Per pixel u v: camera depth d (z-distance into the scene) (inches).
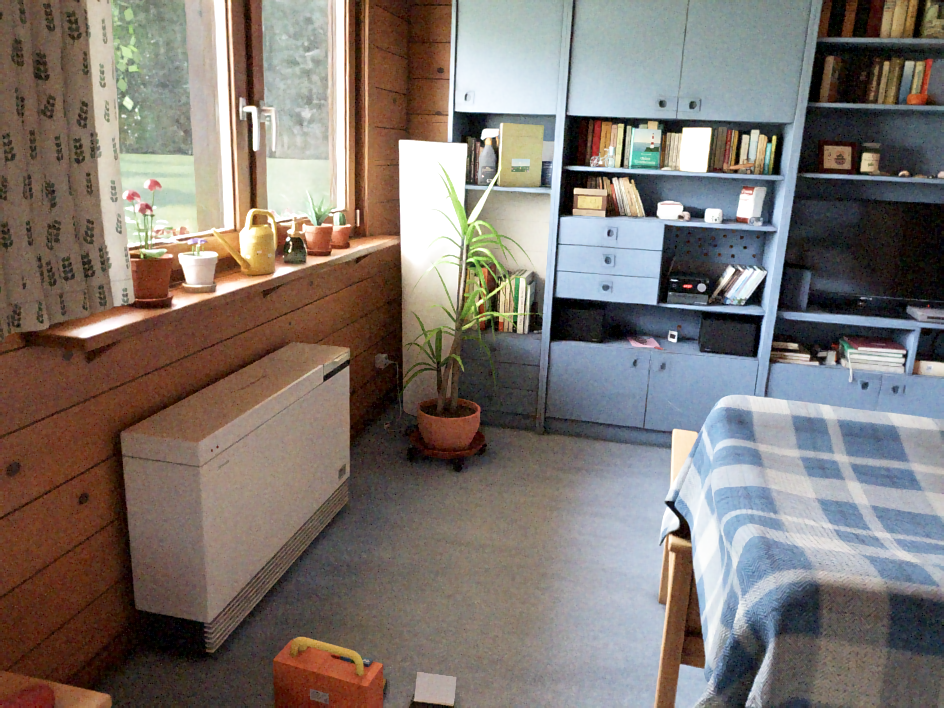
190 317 85.69
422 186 127.11
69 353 67.86
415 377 137.29
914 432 54.80
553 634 86.21
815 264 134.74
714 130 133.90
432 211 128.20
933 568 36.11
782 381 134.32
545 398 144.70
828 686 33.36
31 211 52.04
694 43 124.22
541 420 145.76
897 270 131.97
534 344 142.96
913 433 54.73
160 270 72.39
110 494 75.20
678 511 62.74
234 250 88.78
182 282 86.14
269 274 93.59
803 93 121.90
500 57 131.63
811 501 47.61
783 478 50.34
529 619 88.77
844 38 119.98
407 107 152.54
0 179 49.16
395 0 139.98
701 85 125.53
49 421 66.31
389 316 154.40
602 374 141.41
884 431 55.08
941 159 131.84
